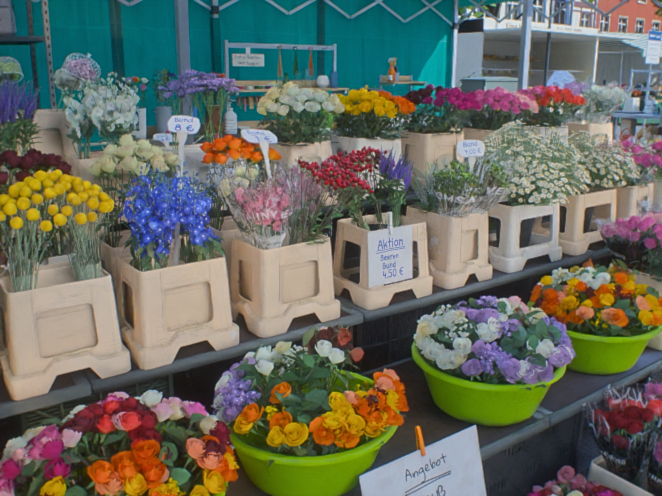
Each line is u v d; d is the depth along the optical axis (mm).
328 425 1328
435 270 2340
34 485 1086
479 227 2346
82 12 4759
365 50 6355
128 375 1629
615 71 20828
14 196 1436
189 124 1671
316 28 5964
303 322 1988
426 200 2347
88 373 1632
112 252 1848
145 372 1656
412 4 6523
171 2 5120
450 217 2263
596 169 2712
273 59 5749
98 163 1848
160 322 1671
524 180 2346
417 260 2401
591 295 2029
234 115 5180
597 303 2002
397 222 2242
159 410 1277
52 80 3855
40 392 1516
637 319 2140
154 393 1312
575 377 2056
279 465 1372
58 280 1694
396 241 2119
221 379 1512
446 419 1806
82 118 2040
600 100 3543
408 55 6649
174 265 1763
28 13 4150
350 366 2142
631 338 1956
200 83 2200
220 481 1172
